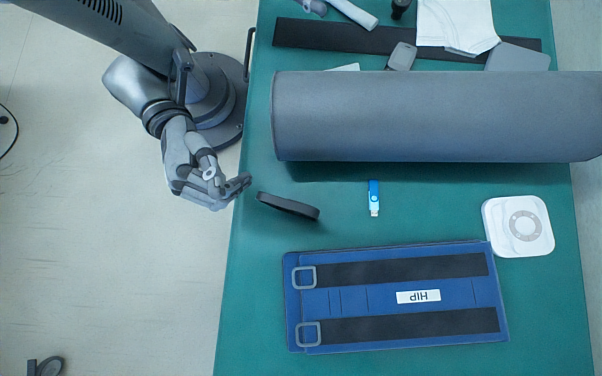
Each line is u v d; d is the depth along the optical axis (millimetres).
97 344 998
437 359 399
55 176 1127
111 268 1051
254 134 472
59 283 1043
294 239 435
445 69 490
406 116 322
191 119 357
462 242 404
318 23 509
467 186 448
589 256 494
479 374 394
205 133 1104
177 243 1066
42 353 995
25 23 1276
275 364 401
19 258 1064
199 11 1274
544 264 423
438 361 398
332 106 322
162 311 1017
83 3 207
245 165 463
